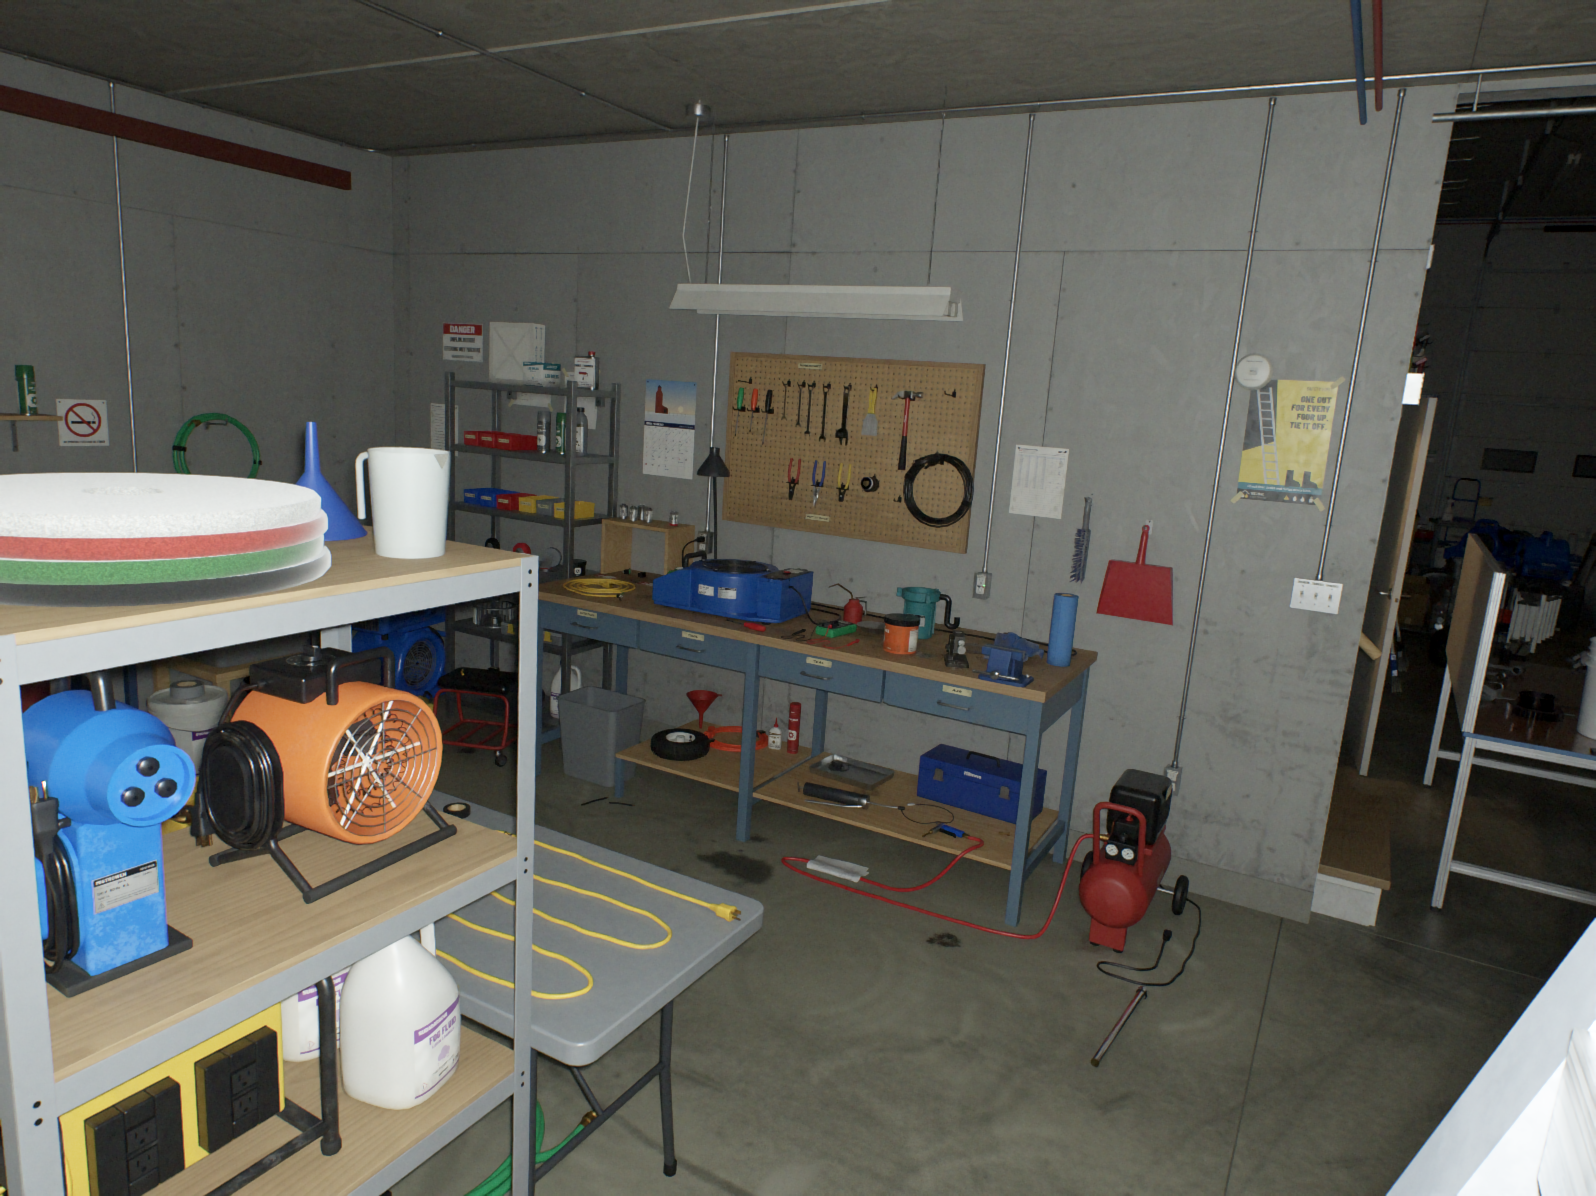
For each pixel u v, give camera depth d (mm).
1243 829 3965
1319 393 3627
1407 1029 3256
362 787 1609
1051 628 3865
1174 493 3913
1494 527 10796
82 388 4494
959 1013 3180
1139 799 3673
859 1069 2885
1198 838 4053
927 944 3570
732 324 4754
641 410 5076
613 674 5407
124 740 1132
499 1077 1653
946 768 4247
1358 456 3598
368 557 1437
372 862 1494
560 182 5121
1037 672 3751
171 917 1347
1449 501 11844
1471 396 15063
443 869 1524
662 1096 2381
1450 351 15157
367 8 3301
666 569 4866
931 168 4193
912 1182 2483
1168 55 3238
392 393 5896
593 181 5022
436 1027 1571
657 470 5078
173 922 1335
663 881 2332
